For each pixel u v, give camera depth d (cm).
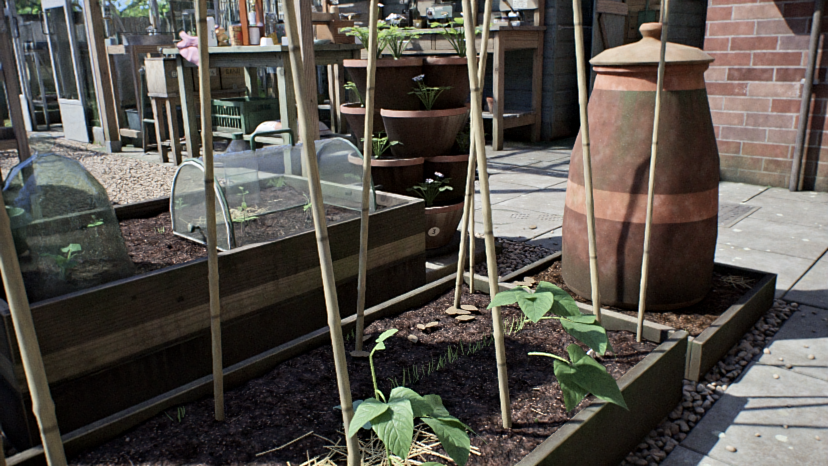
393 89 199.7
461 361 128.3
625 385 112.0
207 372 139.0
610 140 157.4
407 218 177.9
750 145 331.7
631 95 154.5
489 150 465.7
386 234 172.8
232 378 120.8
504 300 92.5
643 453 118.7
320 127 379.4
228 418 109.5
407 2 521.6
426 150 205.2
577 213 167.3
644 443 121.3
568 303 93.5
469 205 144.7
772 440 121.9
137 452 101.6
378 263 172.4
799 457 116.8
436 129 200.7
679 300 160.8
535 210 294.4
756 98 325.1
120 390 125.2
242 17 348.9
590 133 163.1
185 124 416.1
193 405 113.7
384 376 122.2
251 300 144.2
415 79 197.4
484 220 98.9
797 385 140.9
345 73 640.1
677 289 159.6
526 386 117.9
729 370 149.2
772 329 167.7
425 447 99.5
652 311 162.2
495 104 453.7
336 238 159.8
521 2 476.1
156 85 425.8
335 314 77.3
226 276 138.4
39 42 653.2
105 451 101.2
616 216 158.0
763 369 148.1
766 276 178.3
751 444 120.9
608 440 110.0
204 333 137.0
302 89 72.3
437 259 217.6
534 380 120.6
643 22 712.7
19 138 270.9
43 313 112.4
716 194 160.7
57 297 115.1
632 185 154.8
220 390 107.0
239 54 360.2
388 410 72.2
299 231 153.1
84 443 102.1
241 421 108.4
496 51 443.6
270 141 369.1
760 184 332.5
